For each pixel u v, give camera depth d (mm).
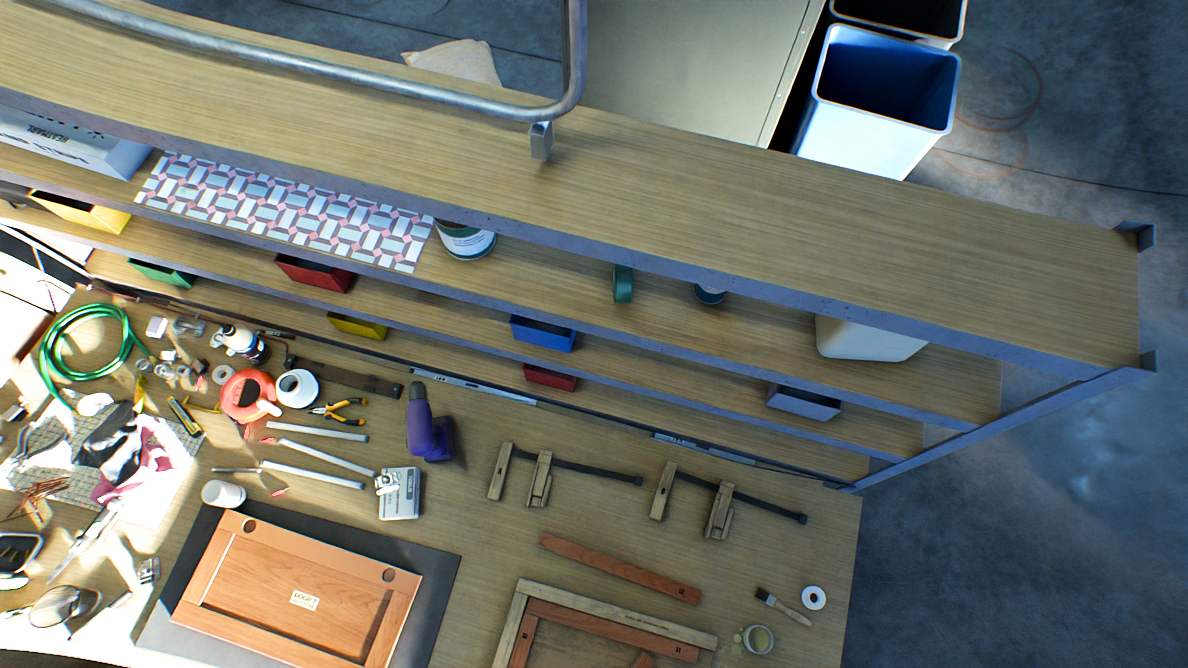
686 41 2372
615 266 1235
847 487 1834
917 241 969
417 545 1721
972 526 2616
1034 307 932
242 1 3587
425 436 1579
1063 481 2685
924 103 2808
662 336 1256
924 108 2805
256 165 1042
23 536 1719
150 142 1069
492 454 1814
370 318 1620
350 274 1615
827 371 1234
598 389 1864
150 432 1818
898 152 2620
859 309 940
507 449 1793
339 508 1758
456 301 1608
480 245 1274
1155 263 3056
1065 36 3550
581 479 1792
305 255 1346
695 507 1768
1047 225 982
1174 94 3395
